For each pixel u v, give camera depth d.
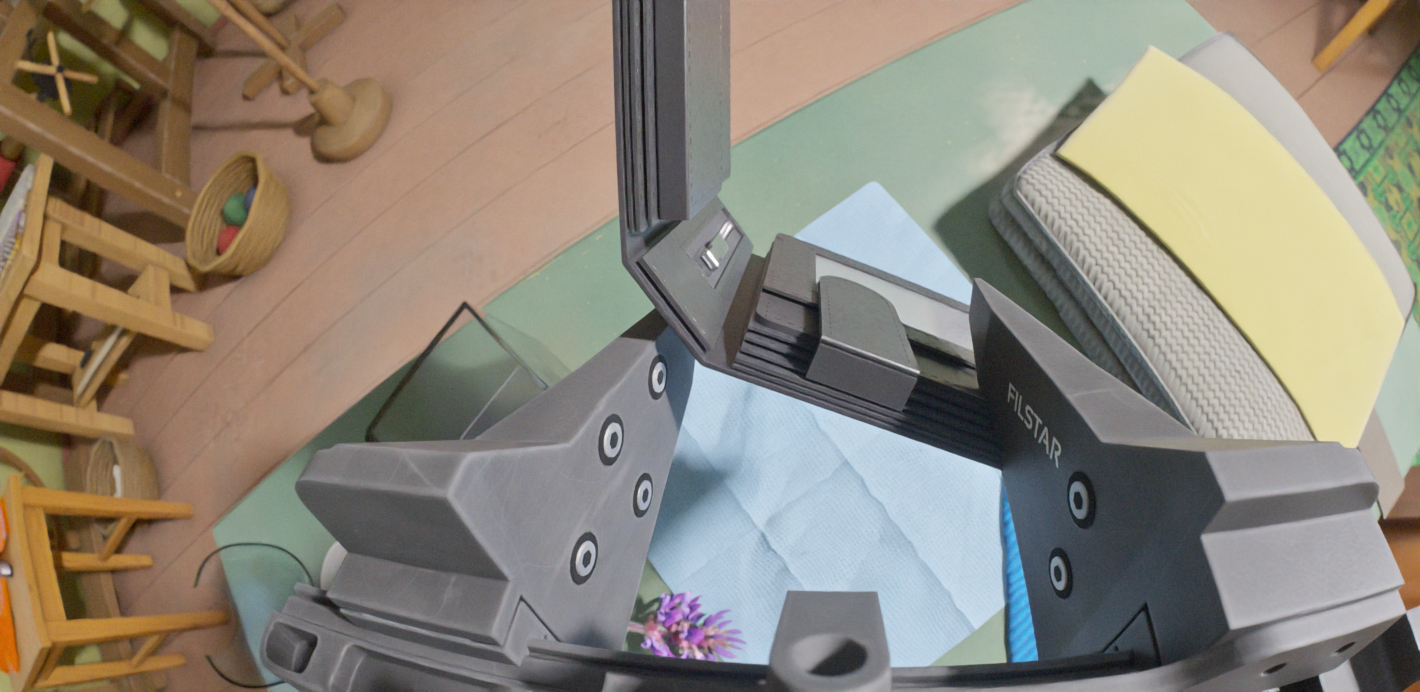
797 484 0.279
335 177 1.000
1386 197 0.691
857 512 0.273
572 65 0.961
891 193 0.303
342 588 0.067
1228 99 0.234
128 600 0.899
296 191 1.014
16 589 0.433
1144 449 0.057
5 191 0.929
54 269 0.574
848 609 0.056
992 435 0.106
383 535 0.065
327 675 0.065
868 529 0.271
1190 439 0.062
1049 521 0.084
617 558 0.097
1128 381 0.252
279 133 1.069
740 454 0.286
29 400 0.677
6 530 0.450
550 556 0.077
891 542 0.268
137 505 0.762
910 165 0.305
